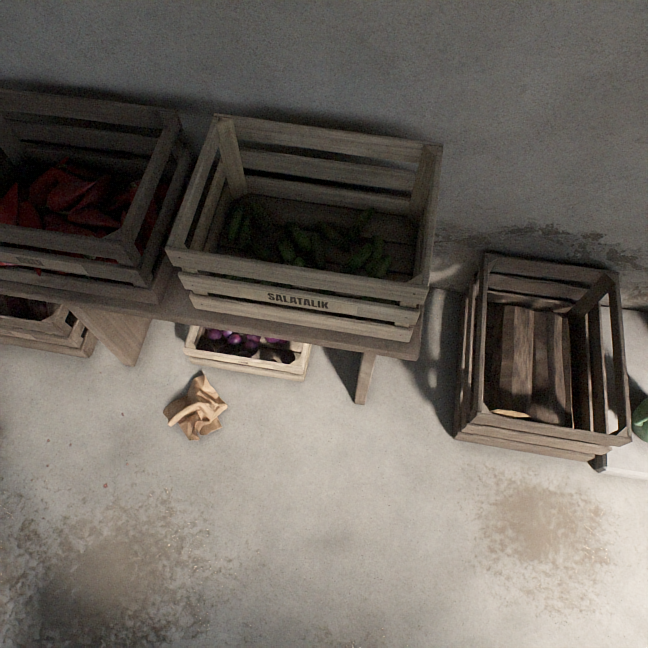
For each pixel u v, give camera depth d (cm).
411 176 107.2
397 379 150.0
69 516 132.9
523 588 126.4
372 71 97.4
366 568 128.2
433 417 145.1
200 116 115.2
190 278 95.8
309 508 134.3
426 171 102.8
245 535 131.4
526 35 85.8
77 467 138.4
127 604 124.2
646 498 135.8
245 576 127.3
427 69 95.0
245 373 150.4
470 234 136.1
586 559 129.3
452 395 148.0
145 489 136.1
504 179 116.4
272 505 134.6
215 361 146.6
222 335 152.6
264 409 145.7
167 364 151.5
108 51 103.4
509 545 130.7
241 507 134.3
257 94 106.9
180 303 109.8
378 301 107.4
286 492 136.0
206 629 122.1
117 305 109.5
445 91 98.5
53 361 151.7
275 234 116.4
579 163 108.5
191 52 100.4
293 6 88.5
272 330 107.2
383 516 133.6
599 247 131.9
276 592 125.8
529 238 133.5
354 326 102.3
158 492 135.8
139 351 152.4
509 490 136.7
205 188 123.5
